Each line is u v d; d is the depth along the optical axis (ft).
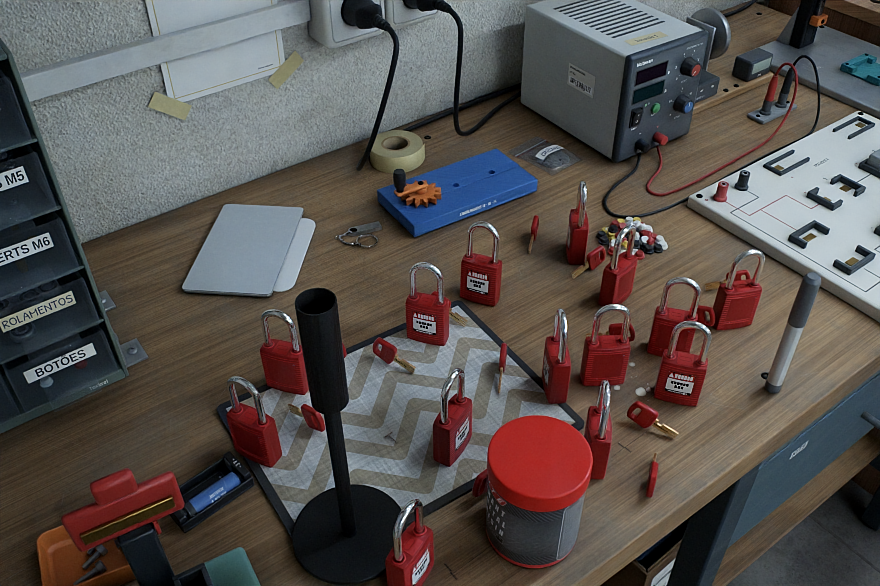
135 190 3.148
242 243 3.061
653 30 3.350
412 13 3.295
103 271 2.982
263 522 2.176
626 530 2.146
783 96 3.787
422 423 2.414
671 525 2.243
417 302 2.579
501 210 3.244
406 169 3.452
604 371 2.487
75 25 2.691
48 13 2.620
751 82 3.975
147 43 2.818
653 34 3.318
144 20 2.820
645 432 2.394
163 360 2.635
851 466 5.100
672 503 2.207
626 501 2.214
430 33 3.597
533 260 3.004
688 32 3.334
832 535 5.465
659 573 4.180
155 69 2.939
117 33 2.788
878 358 2.638
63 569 2.060
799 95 3.956
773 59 4.169
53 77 2.687
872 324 2.729
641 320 2.756
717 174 3.429
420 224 3.077
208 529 2.160
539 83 3.687
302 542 2.096
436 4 3.134
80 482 2.276
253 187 3.387
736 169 3.457
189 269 2.985
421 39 3.586
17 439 2.393
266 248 3.036
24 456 2.345
